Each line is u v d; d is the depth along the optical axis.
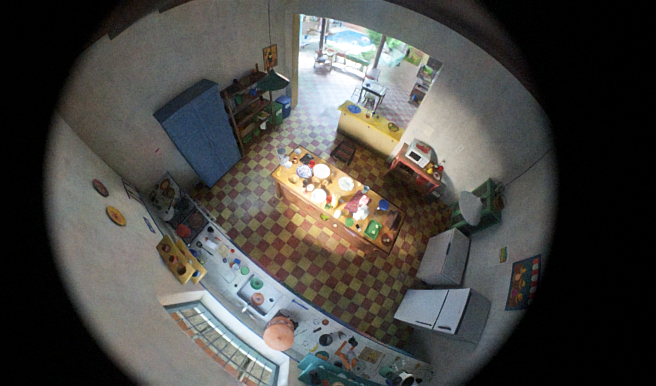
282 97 4.322
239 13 1.936
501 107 1.433
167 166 2.662
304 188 2.573
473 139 2.184
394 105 5.406
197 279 1.565
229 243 2.207
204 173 3.098
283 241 3.131
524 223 1.180
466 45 1.282
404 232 3.260
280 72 3.789
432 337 1.710
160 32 1.250
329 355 1.537
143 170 2.222
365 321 2.433
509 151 1.683
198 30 1.667
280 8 2.408
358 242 2.971
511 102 1.236
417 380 1.133
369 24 2.024
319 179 2.765
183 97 2.072
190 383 0.381
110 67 0.975
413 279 2.777
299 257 3.002
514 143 1.529
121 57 1.028
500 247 1.517
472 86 1.643
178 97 2.082
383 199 2.619
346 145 4.281
